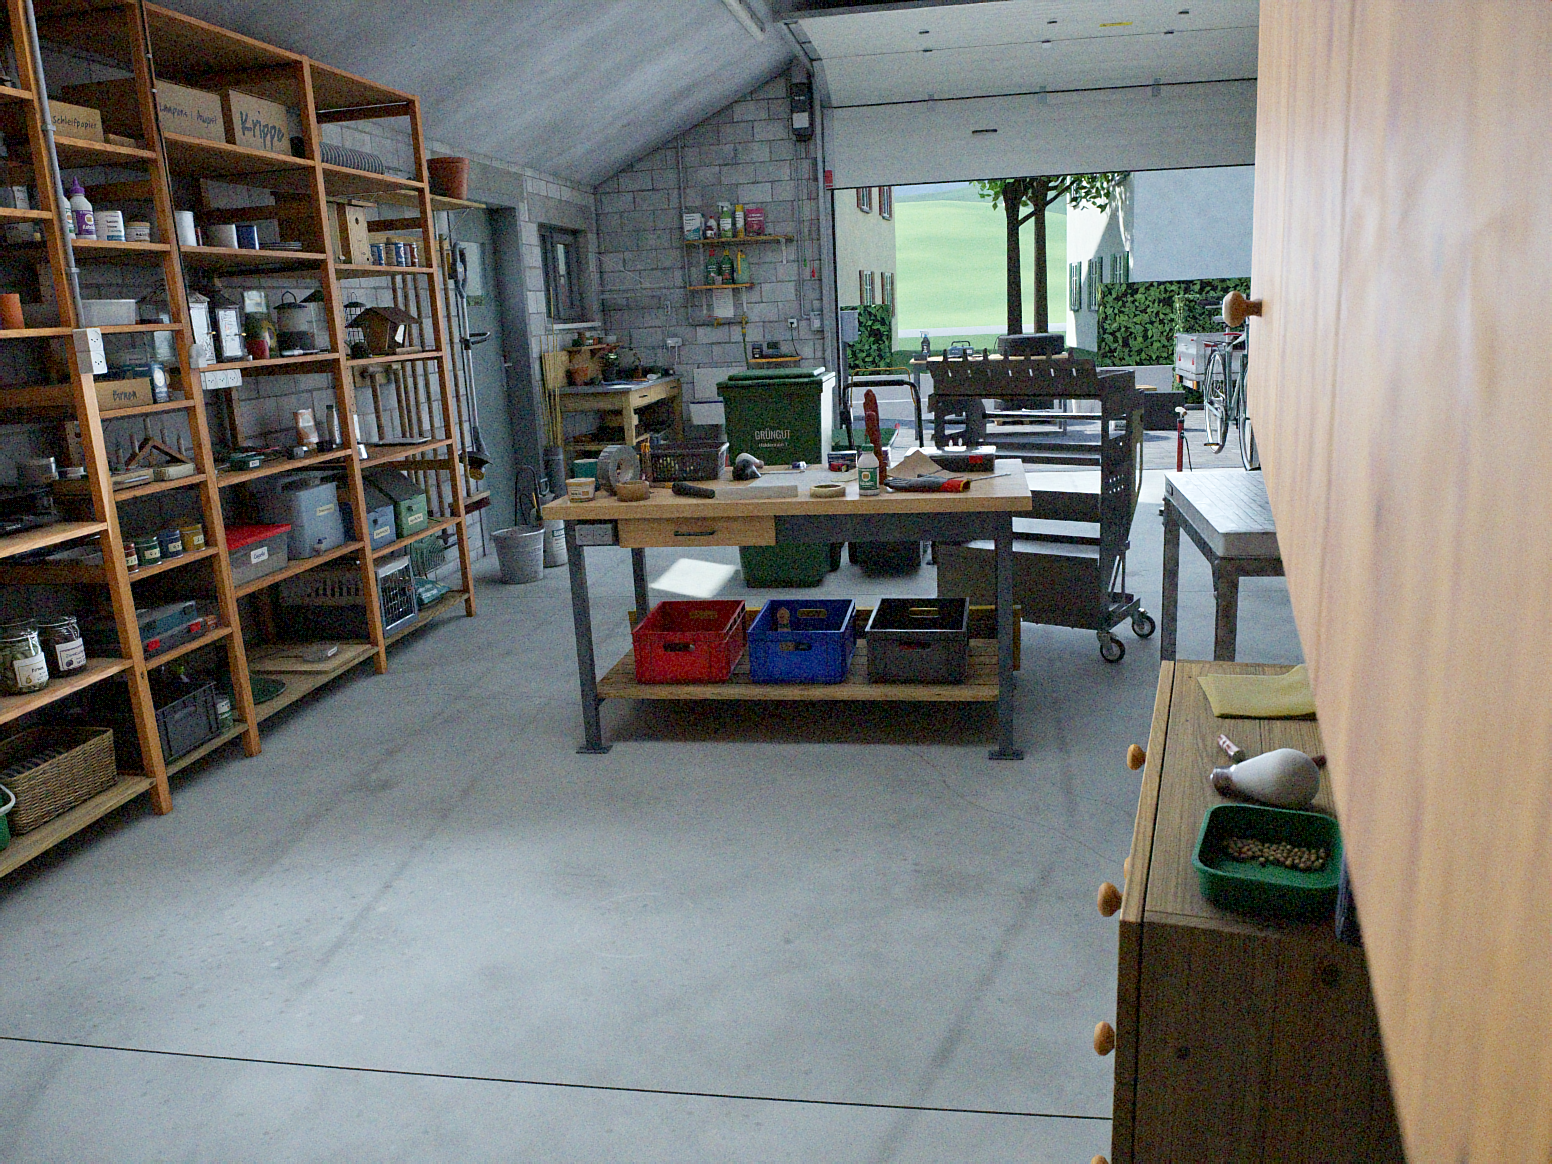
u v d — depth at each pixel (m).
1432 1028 0.184
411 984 2.336
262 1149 1.869
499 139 6.531
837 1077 1.991
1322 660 0.391
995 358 10.785
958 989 2.230
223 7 3.827
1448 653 0.187
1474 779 0.164
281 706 3.798
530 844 2.945
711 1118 1.903
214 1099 1.998
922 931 2.445
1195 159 7.845
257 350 3.782
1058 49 7.434
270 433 4.605
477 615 5.293
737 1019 2.171
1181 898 0.977
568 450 7.670
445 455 6.154
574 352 7.923
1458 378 0.186
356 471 4.282
